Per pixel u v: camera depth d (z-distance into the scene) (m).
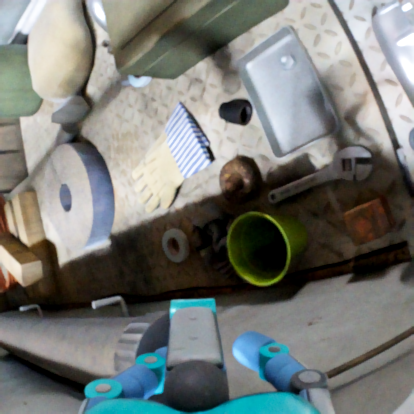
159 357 0.146
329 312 0.406
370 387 0.207
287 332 0.390
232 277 0.735
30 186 1.434
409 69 0.306
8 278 1.656
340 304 0.420
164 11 0.544
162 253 0.878
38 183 1.364
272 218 0.537
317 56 0.534
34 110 1.248
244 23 0.576
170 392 0.070
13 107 1.161
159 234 0.875
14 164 1.394
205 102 0.711
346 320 0.358
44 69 0.949
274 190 0.627
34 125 1.325
